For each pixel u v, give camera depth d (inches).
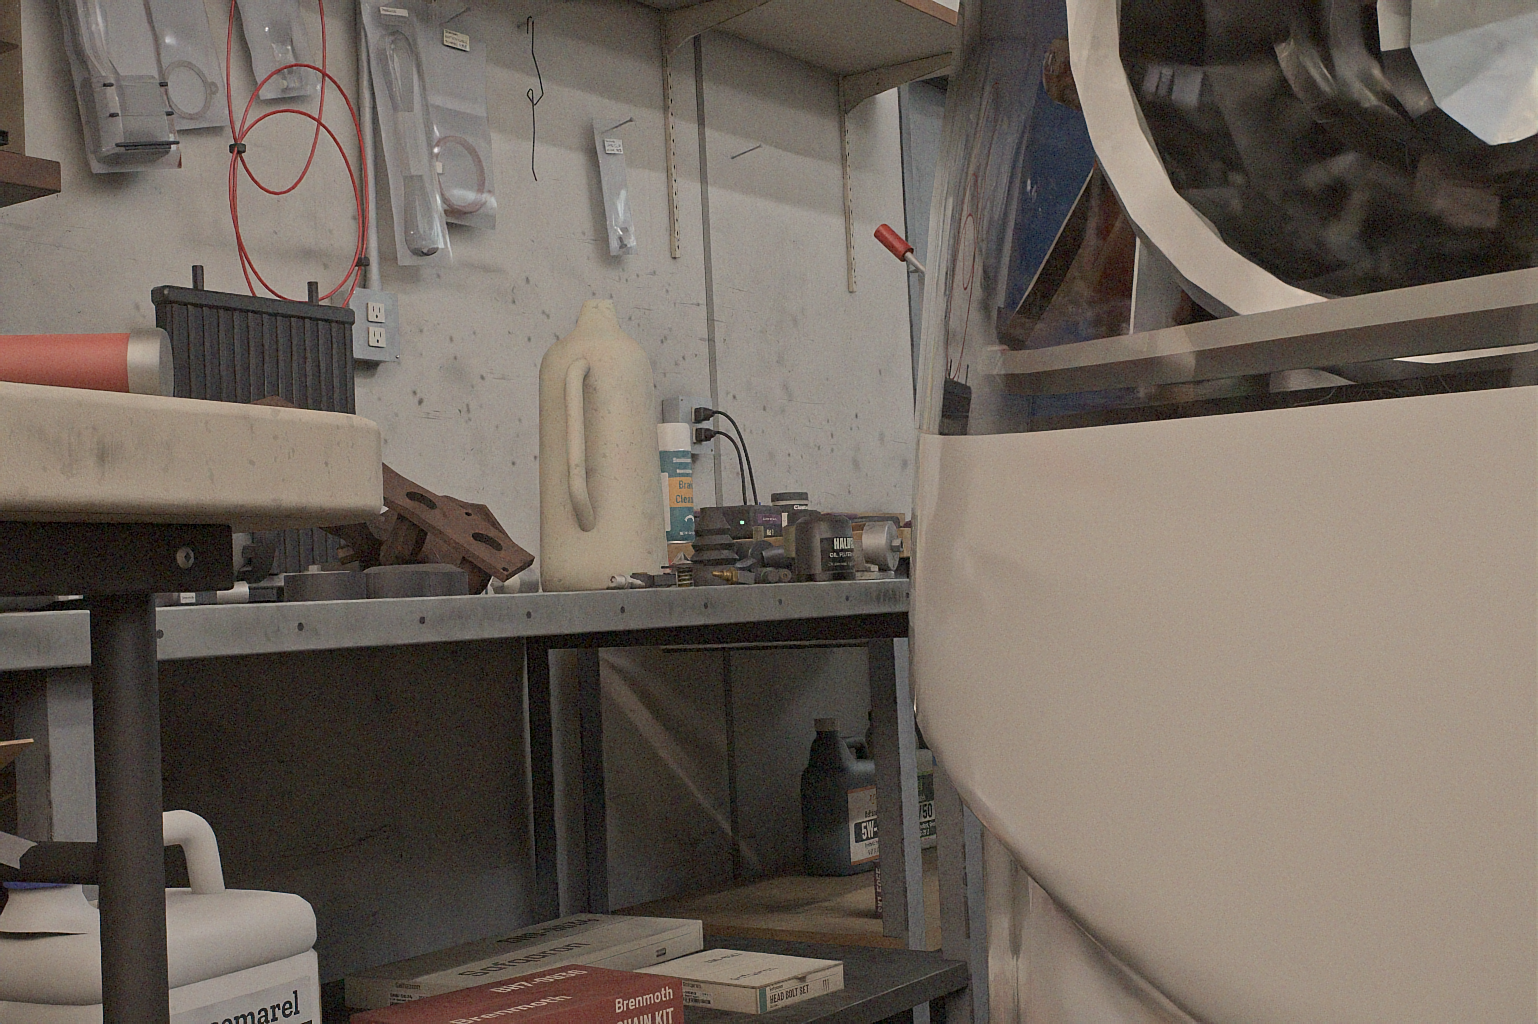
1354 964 8.68
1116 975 12.73
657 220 145.51
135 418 27.74
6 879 32.53
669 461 127.65
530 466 131.92
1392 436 8.76
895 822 117.17
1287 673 9.28
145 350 30.23
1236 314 11.96
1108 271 23.75
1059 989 14.31
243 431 29.68
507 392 130.50
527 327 132.60
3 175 88.74
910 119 190.59
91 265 103.92
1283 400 9.75
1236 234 12.17
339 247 118.79
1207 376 11.49
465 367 127.29
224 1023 53.37
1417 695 8.44
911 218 176.60
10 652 58.49
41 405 26.25
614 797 136.96
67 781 61.50
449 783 123.56
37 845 32.27
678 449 127.80
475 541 86.86
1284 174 12.94
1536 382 8.20
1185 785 10.04
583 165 138.72
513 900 127.73
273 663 112.40
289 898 56.87
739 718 149.98
